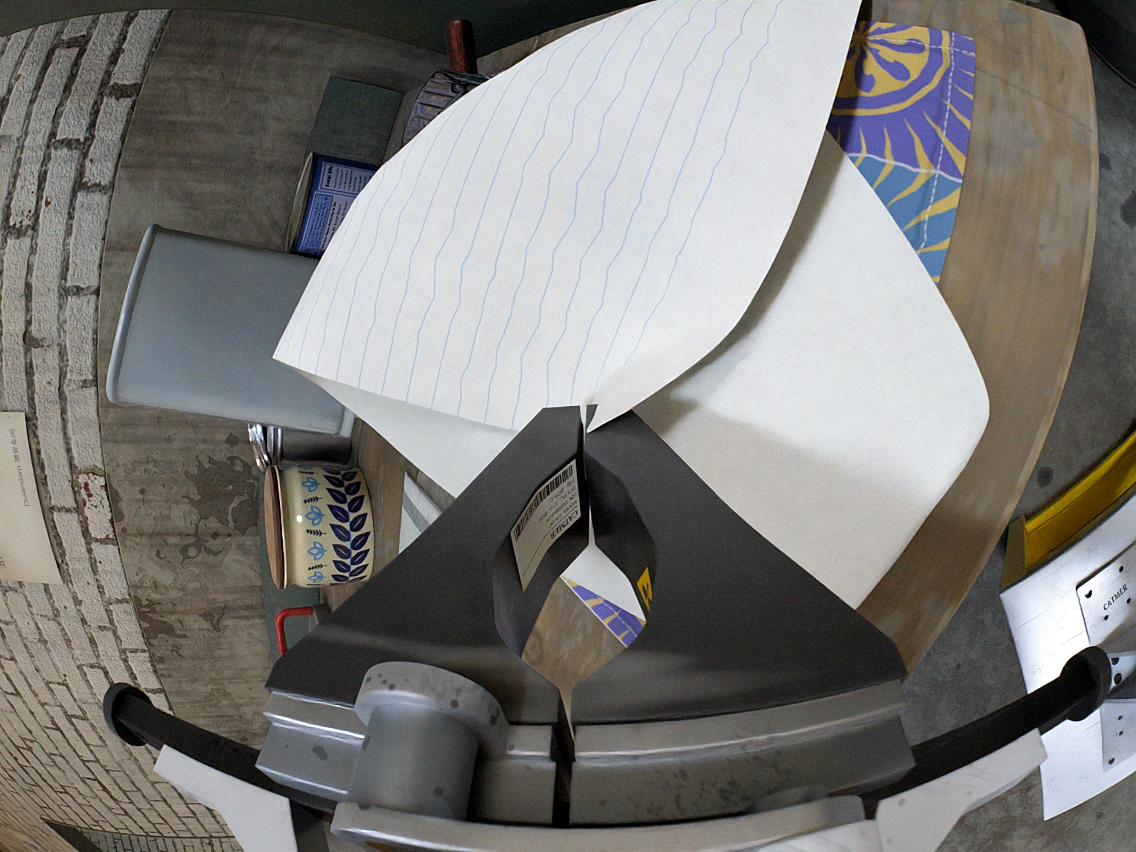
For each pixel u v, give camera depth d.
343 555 0.446
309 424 0.282
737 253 0.108
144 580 0.552
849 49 0.115
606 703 0.052
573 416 0.114
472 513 0.087
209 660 0.674
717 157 0.103
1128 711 0.152
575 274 0.124
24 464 0.364
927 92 0.097
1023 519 0.554
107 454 0.462
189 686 0.661
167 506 0.547
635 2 0.272
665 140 0.105
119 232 0.374
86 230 0.342
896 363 0.105
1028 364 0.087
